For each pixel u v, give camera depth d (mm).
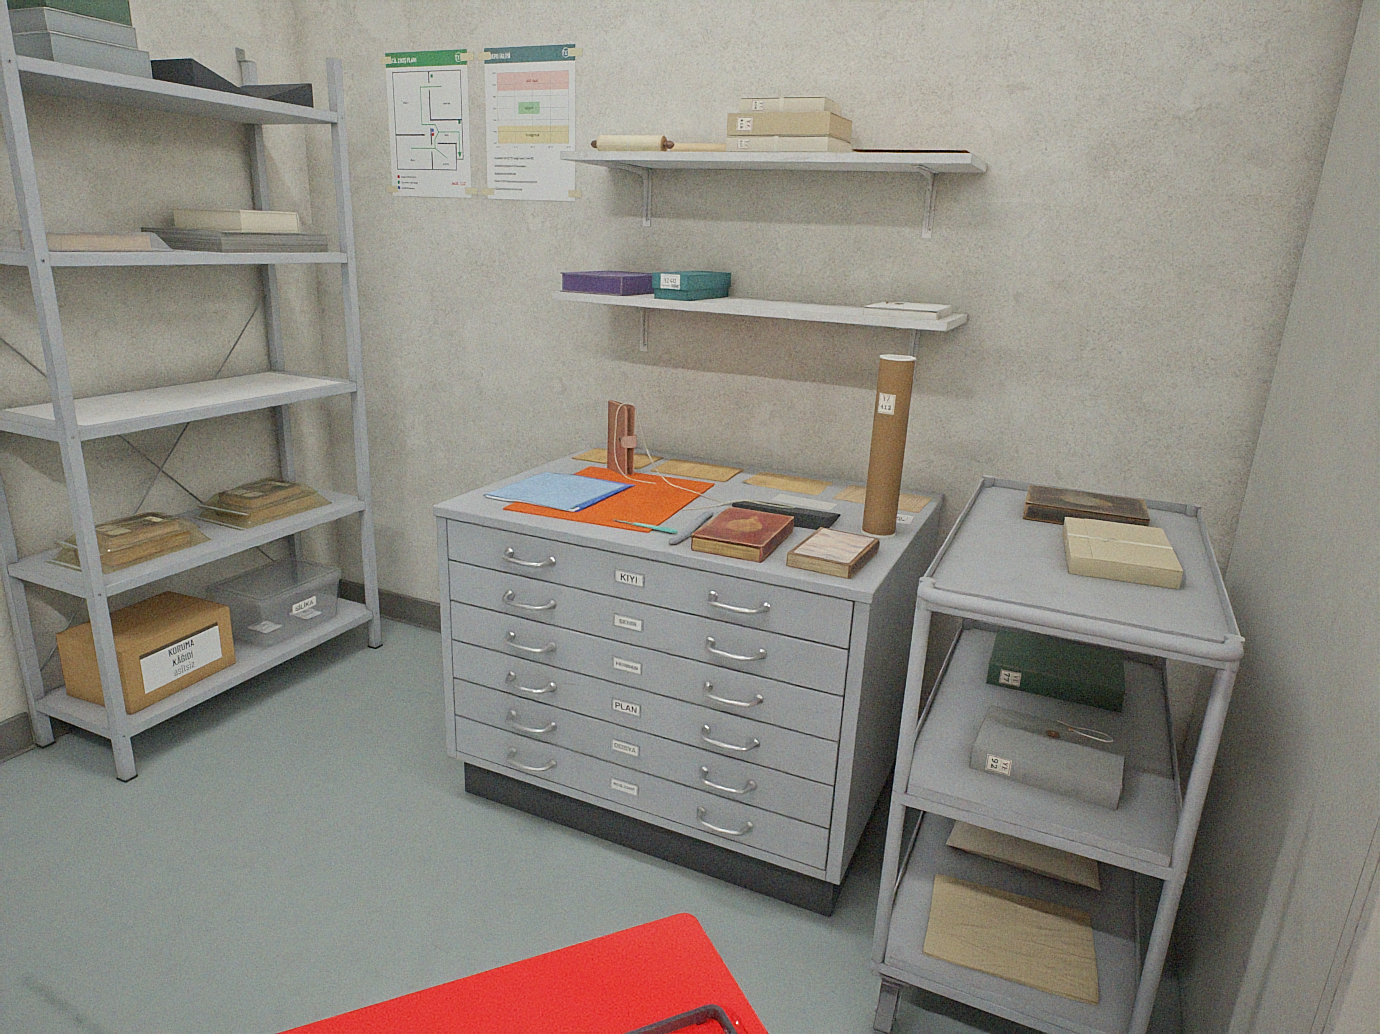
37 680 2338
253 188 2711
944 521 2326
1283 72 1802
